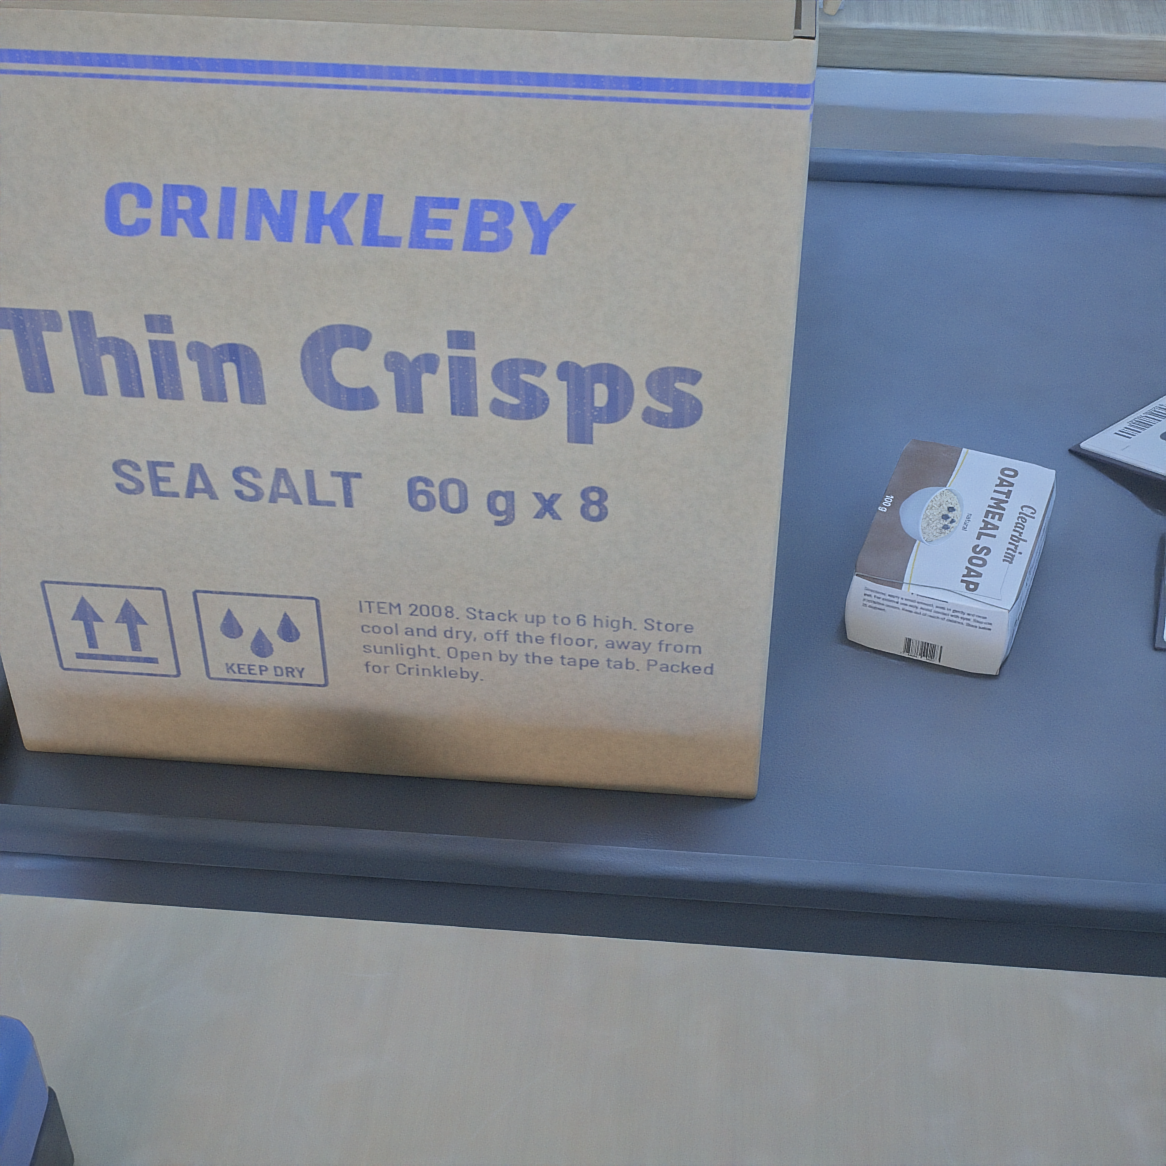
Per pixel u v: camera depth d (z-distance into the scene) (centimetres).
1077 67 104.2
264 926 59.8
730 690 66.9
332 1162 53.8
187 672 68.6
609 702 67.8
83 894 69.6
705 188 54.8
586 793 70.6
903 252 96.8
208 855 67.6
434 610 65.8
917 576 74.2
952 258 96.4
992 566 74.6
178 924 59.8
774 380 58.7
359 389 60.2
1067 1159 53.9
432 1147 54.2
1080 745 72.4
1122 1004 57.7
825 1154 54.0
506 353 58.9
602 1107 55.1
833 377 89.2
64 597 66.9
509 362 59.1
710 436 60.2
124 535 64.8
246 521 64.0
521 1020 57.3
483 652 66.8
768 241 55.7
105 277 58.4
